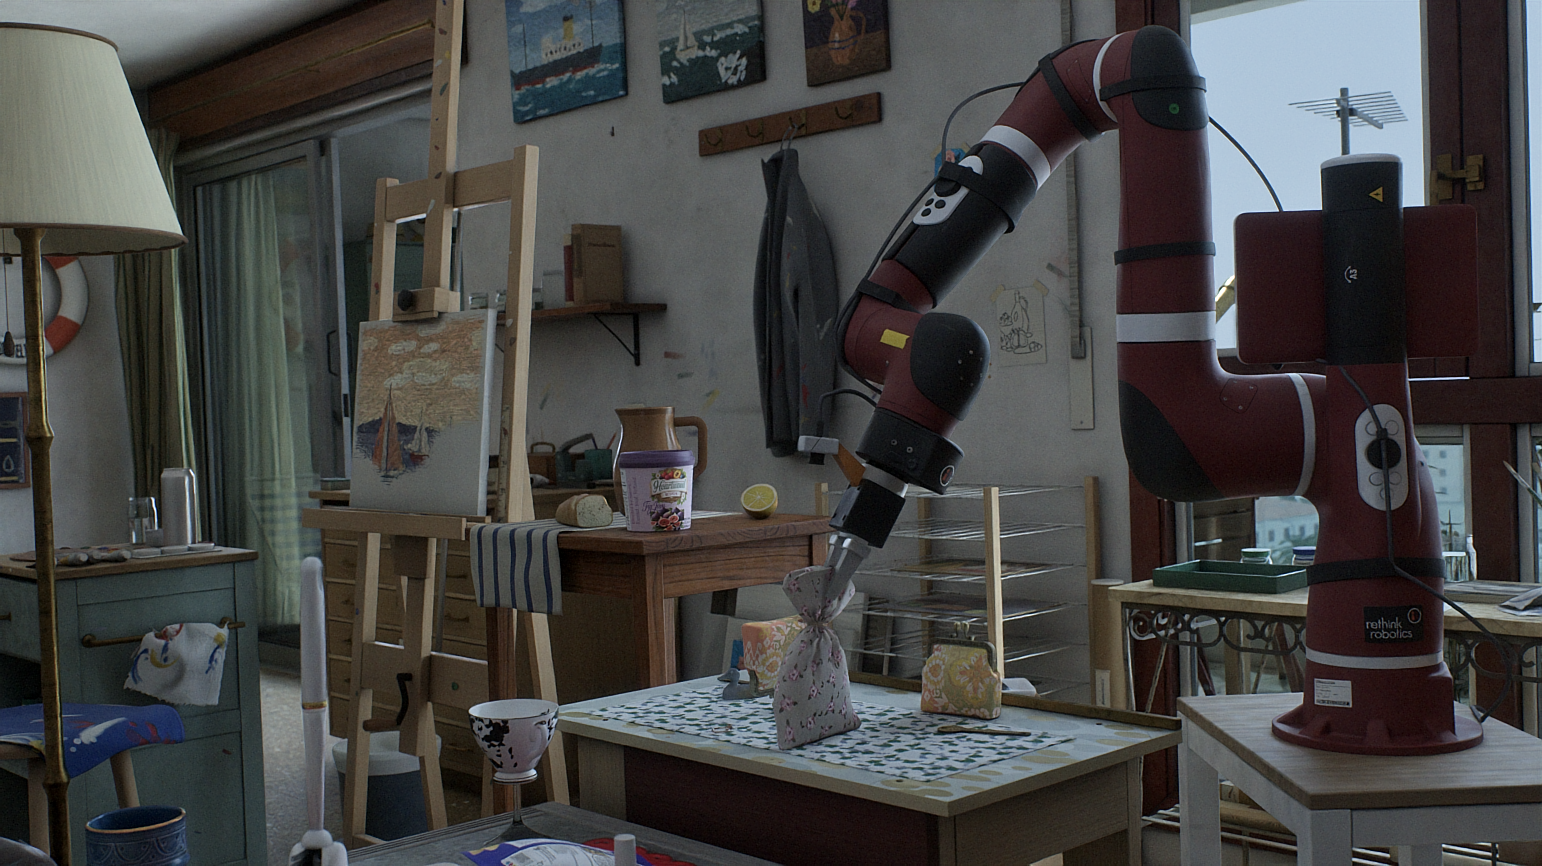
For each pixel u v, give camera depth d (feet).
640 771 5.658
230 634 10.592
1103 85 5.773
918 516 12.420
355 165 25.393
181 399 21.619
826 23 12.988
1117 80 5.707
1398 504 5.411
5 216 6.922
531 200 9.452
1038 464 11.727
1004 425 11.941
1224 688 17.585
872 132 12.779
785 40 13.453
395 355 10.120
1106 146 11.176
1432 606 5.427
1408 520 5.419
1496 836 4.853
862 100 12.771
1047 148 6.037
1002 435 11.959
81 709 8.862
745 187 13.893
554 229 15.959
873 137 12.774
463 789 14.214
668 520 7.633
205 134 21.409
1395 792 4.840
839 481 13.220
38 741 8.040
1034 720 5.589
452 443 9.566
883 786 4.744
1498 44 9.199
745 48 13.708
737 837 5.294
